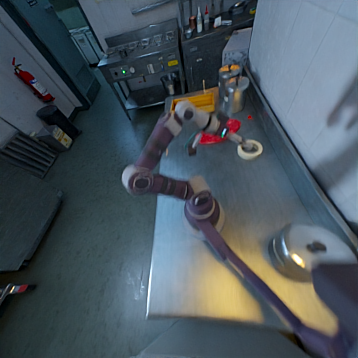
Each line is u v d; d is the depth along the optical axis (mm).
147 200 1779
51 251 1675
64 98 3127
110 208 1822
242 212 648
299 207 619
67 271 1523
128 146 2414
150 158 340
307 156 607
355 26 431
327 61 499
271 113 805
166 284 563
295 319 366
